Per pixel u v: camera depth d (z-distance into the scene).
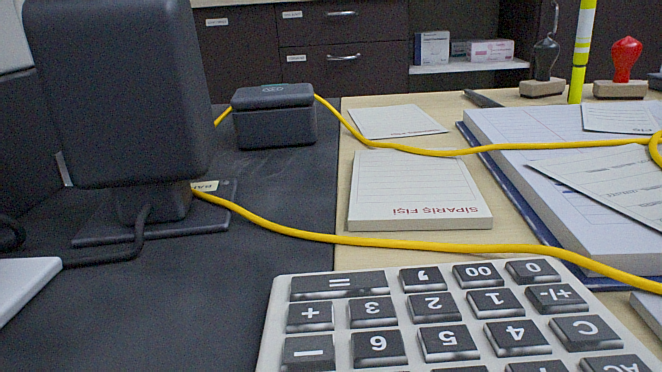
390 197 0.312
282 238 0.286
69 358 0.199
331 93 1.762
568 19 1.648
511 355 0.163
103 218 0.315
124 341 0.207
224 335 0.207
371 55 1.705
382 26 1.665
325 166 0.401
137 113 0.265
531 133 0.395
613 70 1.716
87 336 0.212
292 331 0.183
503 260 0.228
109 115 0.263
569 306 0.184
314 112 0.445
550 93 0.586
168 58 0.256
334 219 0.309
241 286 0.241
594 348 0.163
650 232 0.233
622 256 0.218
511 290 0.197
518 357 0.163
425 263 0.251
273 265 0.258
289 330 0.183
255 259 0.265
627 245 0.223
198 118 0.277
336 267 0.253
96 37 0.247
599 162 0.322
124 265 0.267
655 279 0.220
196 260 0.268
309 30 1.673
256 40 1.689
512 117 0.445
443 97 0.621
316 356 0.164
